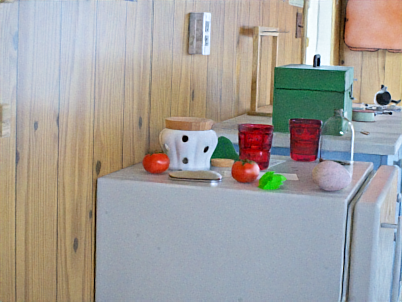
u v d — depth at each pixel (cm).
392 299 174.3
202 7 252.1
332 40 505.1
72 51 169.7
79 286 180.7
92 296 187.8
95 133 183.6
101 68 184.2
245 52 306.2
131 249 184.3
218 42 271.3
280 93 250.3
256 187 180.2
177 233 181.1
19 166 152.0
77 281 179.5
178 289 182.4
